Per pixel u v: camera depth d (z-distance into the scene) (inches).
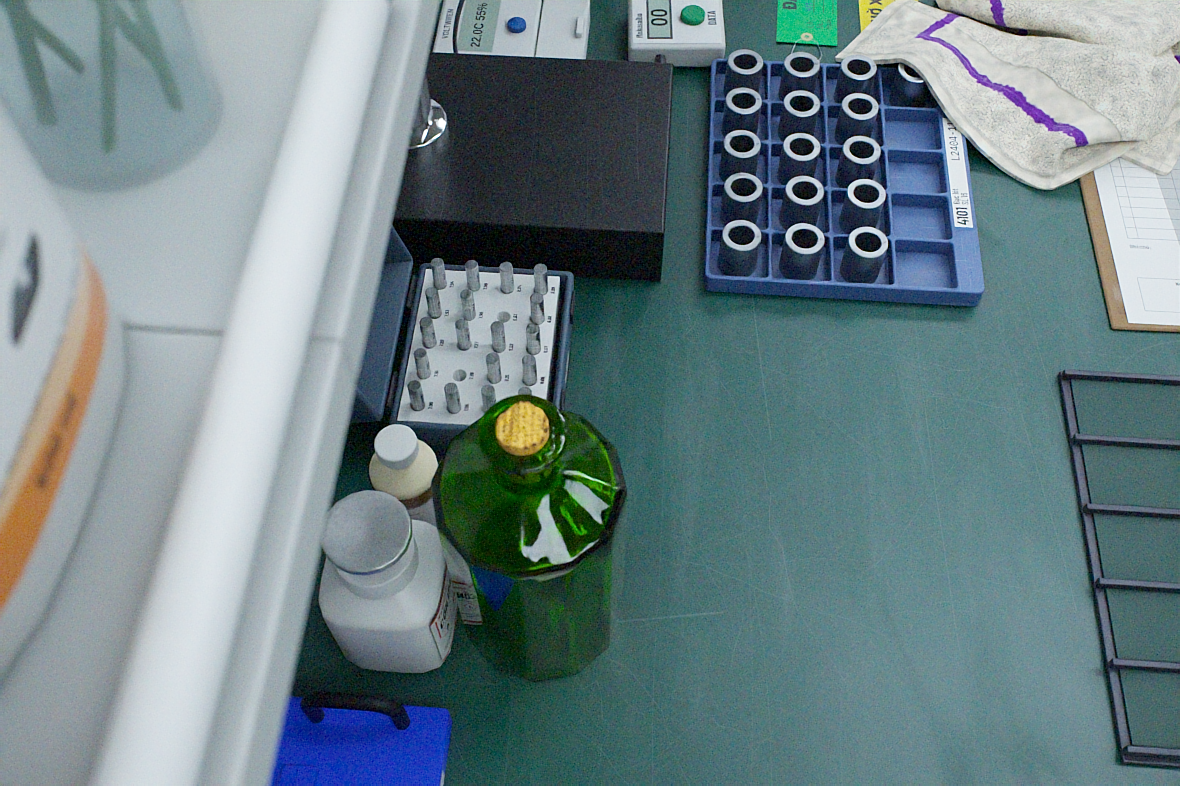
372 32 10.67
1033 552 25.36
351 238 10.03
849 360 28.09
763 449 26.81
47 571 8.02
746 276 29.25
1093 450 26.42
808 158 29.85
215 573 7.75
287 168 9.62
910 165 31.25
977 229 30.20
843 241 29.56
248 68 11.17
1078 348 28.18
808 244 29.05
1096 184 30.81
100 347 8.58
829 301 29.03
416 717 23.02
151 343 9.47
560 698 23.78
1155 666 23.54
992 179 31.11
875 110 30.73
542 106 30.03
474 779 22.94
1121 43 30.87
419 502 23.75
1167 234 29.86
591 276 29.43
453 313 27.34
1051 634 24.37
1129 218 30.14
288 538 8.53
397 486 23.33
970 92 31.67
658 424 27.20
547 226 27.93
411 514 24.06
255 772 7.93
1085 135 30.17
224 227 10.11
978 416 27.21
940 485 26.26
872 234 28.57
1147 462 26.24
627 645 24.36
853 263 28.53
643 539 25.65
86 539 8.54
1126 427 26.73
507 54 32.67
